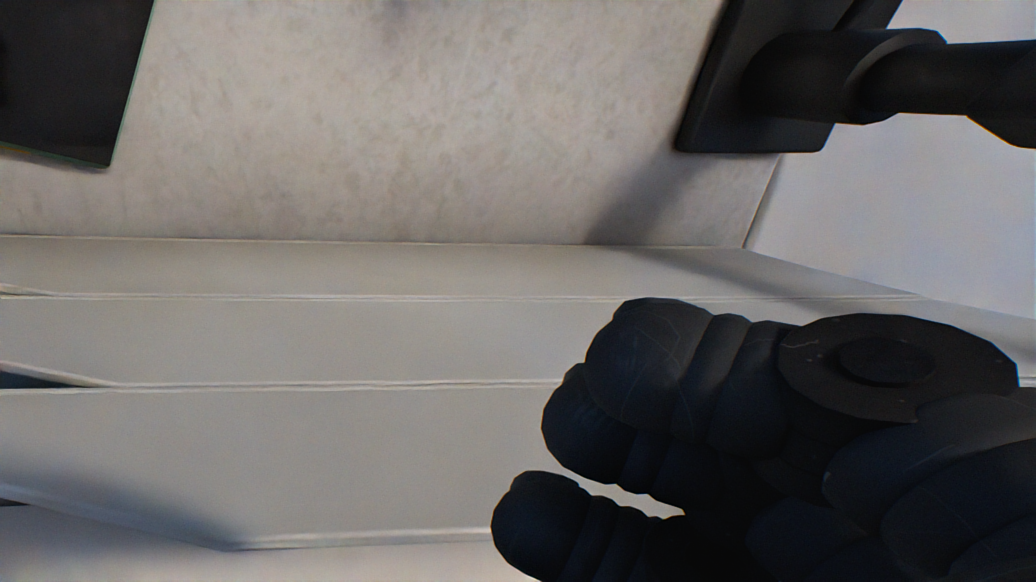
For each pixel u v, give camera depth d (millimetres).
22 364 224
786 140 375
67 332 246
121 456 186
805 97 343
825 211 558
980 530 80
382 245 353
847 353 88
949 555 82
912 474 83
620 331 97
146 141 330
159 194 338
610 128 366
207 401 214
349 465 191
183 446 192
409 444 202
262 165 343
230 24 322
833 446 88
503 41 345
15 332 242
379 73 339
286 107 337
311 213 353
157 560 233
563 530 116
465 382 237
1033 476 79
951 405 84
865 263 577
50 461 182
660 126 370
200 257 320
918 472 83
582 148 367
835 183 552
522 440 209
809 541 98
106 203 336
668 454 106
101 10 303
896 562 94
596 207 378
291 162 344
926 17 525
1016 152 566
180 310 269
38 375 223
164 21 317
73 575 229
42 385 276
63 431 194
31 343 236
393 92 343
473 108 352
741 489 102
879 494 84
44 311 259
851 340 89
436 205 363
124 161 331
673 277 341
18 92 307
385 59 338
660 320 96
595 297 312
